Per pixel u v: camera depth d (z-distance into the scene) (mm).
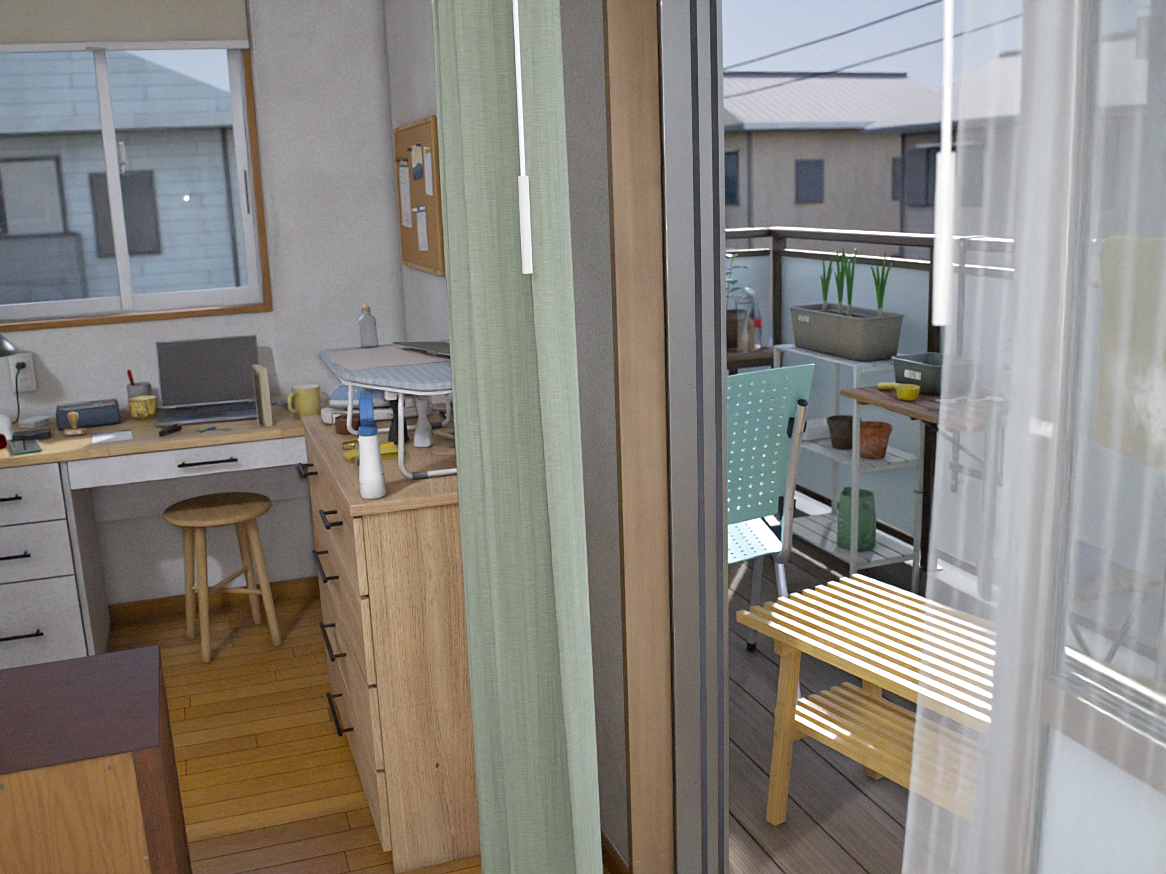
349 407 2550
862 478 3822
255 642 3394
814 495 4123
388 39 3470
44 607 2983
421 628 2119
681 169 1793
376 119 3554
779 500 2631
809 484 4169
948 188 890
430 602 2115
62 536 2963
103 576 3523
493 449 1755
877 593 2374
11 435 3107
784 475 2608
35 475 2910
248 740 2776
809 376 2436
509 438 1750
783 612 2298
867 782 2472
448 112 1709
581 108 1895
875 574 3755
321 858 2265
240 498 3370
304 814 2431
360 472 2058
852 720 2306
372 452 2051
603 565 2046
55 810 1491
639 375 1851
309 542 3755
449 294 1851
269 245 3522
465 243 1745
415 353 2441
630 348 1836
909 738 2221
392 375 2166
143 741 1532
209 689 3075
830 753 2607
